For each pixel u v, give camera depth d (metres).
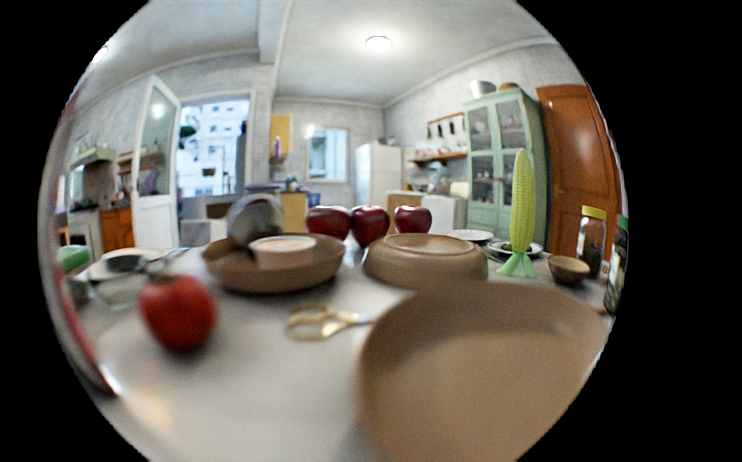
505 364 0.098
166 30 1.039
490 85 1.626
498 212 1.781
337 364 0.137
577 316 0.083
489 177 1.855
